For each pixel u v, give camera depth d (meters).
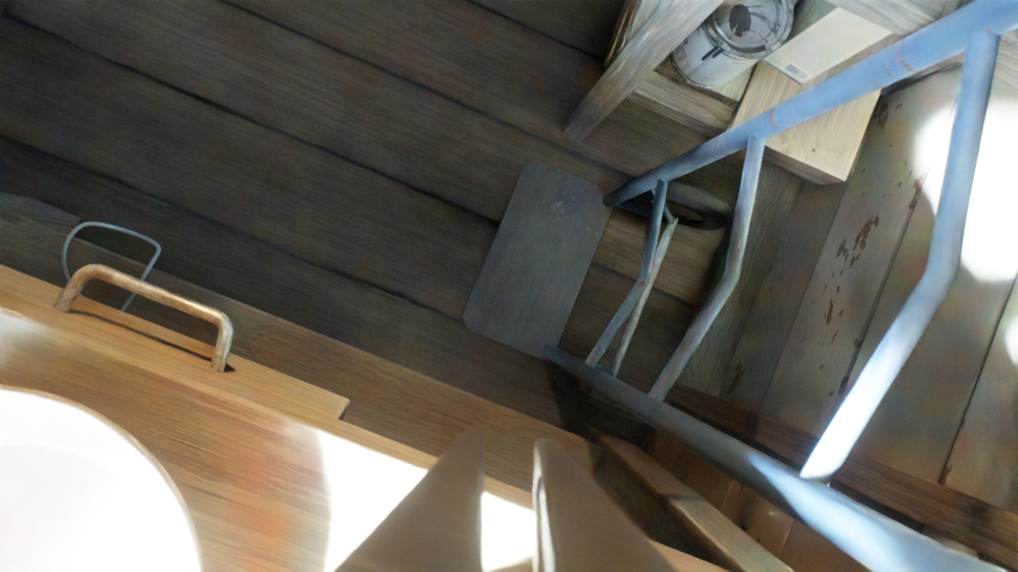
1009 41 0.537
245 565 0.358
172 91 1.204
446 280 1.248
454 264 1.250
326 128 1.229
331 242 1.229
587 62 1.276
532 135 1.273
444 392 1.026
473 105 1.255
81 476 0.346
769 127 0.641
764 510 0.981
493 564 0.371
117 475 0.347
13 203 1.013
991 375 0.702
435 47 1.249
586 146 1.275
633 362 1.281
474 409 1.030
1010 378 0.679
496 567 0.371
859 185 1.082
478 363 1.252
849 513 0.333
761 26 0.807
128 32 1.198
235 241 1.212
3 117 1.177
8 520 0.343
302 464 0.362
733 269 0.668
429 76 1.247
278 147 1.221
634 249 1.282
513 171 1.261
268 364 1.002
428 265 1.245
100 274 0.458
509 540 0.372
